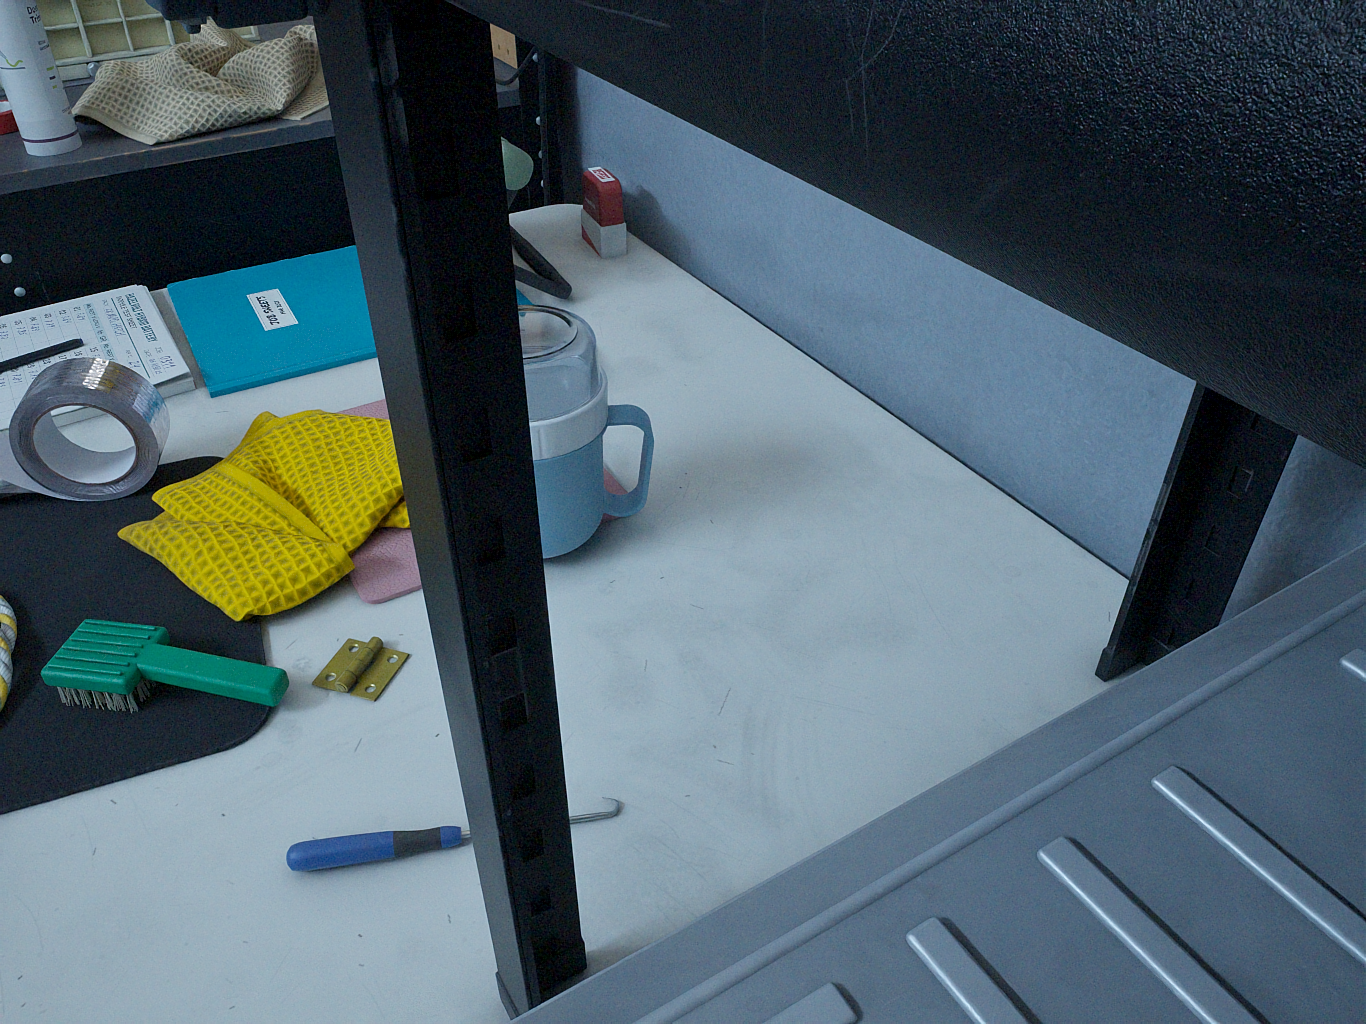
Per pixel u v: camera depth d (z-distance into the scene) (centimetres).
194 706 59.8
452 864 52.1
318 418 80.0
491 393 29.0
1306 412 6.8
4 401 85.0
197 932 49.1
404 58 23.1
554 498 65.7
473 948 48.5
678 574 69.7
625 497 72.5
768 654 63.8
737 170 96.8
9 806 54.3
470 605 28.2
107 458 77.0
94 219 99.8
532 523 32.2
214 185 103.9
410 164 21.2
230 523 69.7
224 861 52.2
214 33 115.5
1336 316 6.3
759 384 89.5
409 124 24.0
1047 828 31.4
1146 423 66.2
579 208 121.4
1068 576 69.6
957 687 61.7
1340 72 5.8
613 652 63.9
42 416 70.8
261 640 64.1
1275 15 6.0
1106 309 7.9
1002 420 77.3
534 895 43.3
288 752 57.7
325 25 21.5
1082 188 7.5
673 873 51.7
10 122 102.7
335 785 55.9
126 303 99.2
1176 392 63.6
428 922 49.6
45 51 94.0
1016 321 73.0
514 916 37.0
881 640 64.8
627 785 56.0
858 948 28.3
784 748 58.0
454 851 52.7
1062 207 7.7
